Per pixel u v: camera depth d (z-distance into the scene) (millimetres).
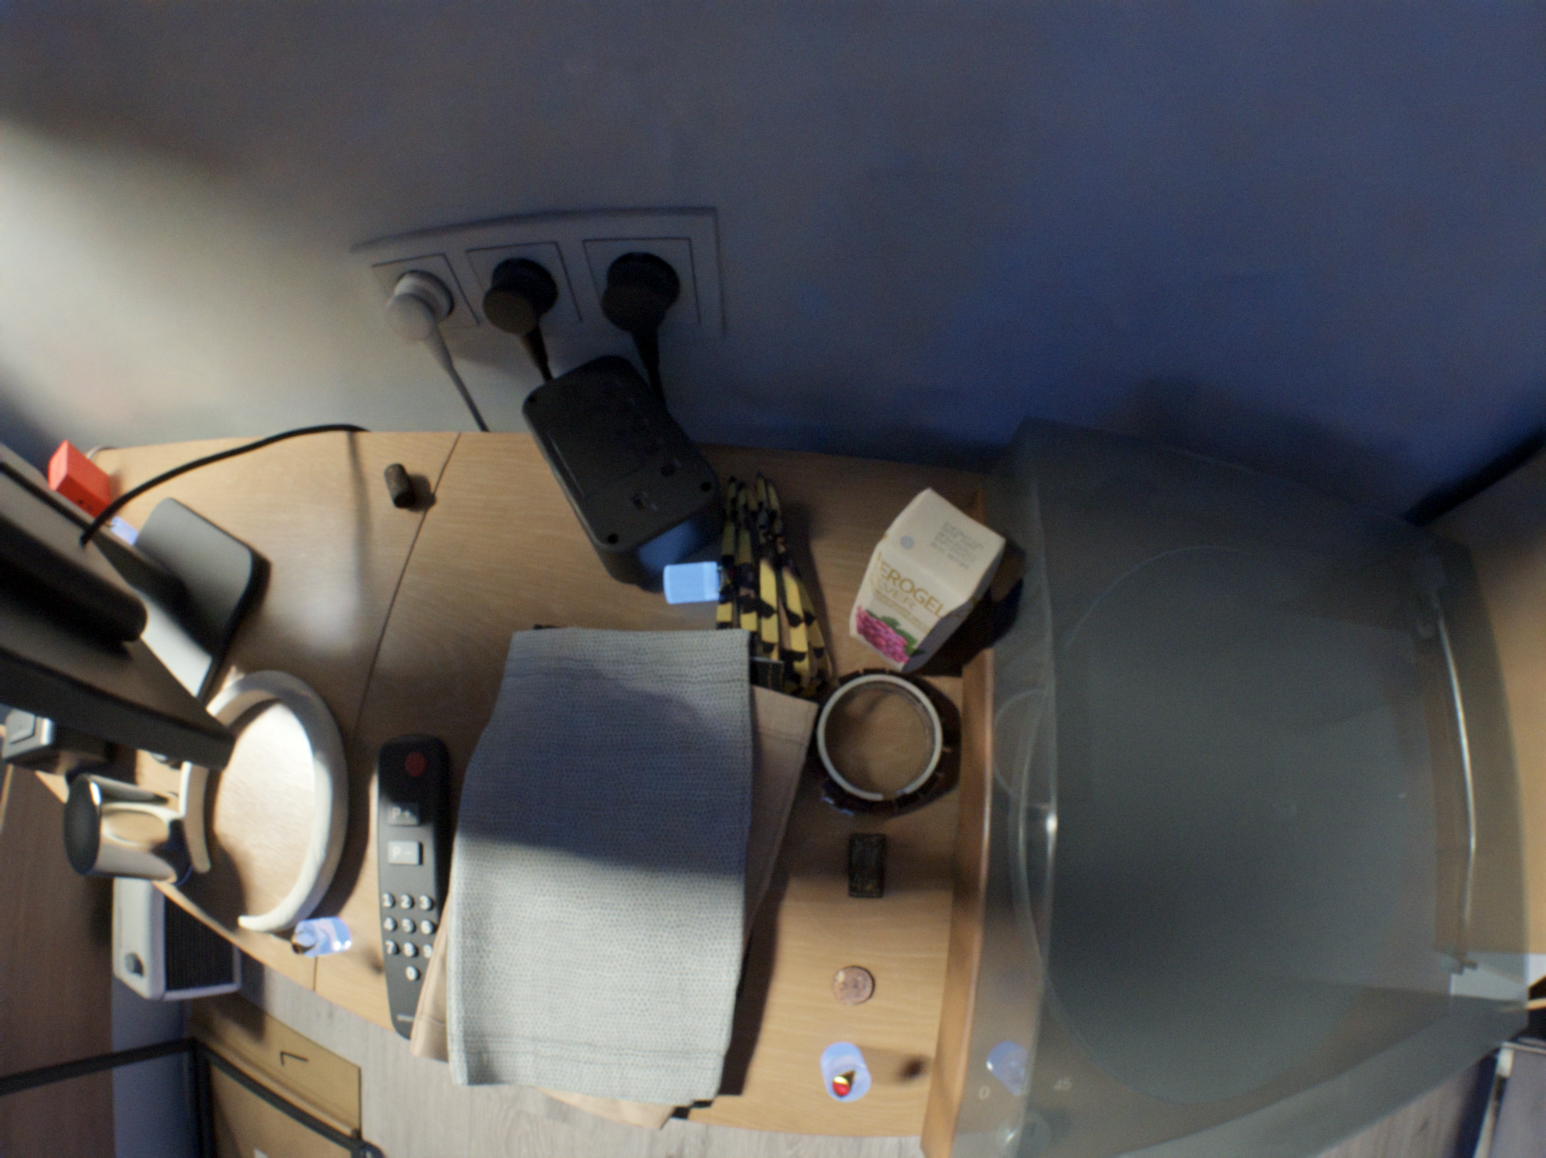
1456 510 227
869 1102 204
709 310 282
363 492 338
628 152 205
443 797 252
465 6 131
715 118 189
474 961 212
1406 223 123
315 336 311
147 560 259
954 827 257
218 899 224
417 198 220
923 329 286
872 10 138
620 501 275
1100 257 219
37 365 271
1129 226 199
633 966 221
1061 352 280
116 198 155
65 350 265
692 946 225
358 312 293
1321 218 150
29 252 153
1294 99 109
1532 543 158
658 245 244
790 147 199
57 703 92
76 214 149
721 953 224
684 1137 557
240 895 228
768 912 243
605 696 270
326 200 211
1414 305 157
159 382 338
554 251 248
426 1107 544
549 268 259
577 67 165
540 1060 200
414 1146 510
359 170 198
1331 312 191
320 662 289
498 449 348
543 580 310
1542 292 95
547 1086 194
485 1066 189
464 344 325
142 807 202
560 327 299
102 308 235
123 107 106
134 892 432
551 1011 210
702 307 280
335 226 228
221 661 283
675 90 177
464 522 326
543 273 260
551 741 261
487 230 235
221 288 253
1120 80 138
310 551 320
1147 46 120
